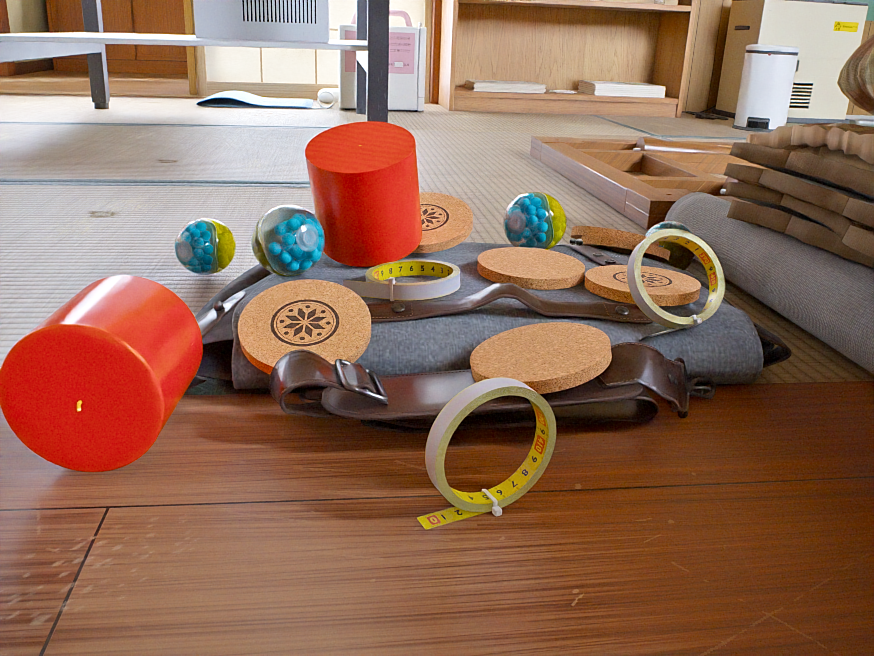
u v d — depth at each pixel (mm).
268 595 388
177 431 541
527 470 474
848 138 752
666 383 551
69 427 473
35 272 869
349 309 603
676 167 1503
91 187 1323
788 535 452
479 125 2438
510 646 362
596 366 520
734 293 892
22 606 373
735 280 863
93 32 2428
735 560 428
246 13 1954
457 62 3069
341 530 442
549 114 2883
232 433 542
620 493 488
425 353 595
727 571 419
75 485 473
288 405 532
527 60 3099
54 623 363
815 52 2910
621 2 2790
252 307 600
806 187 727
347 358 567
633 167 1674
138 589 388
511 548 432
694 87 3243
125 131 2018
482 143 2036
